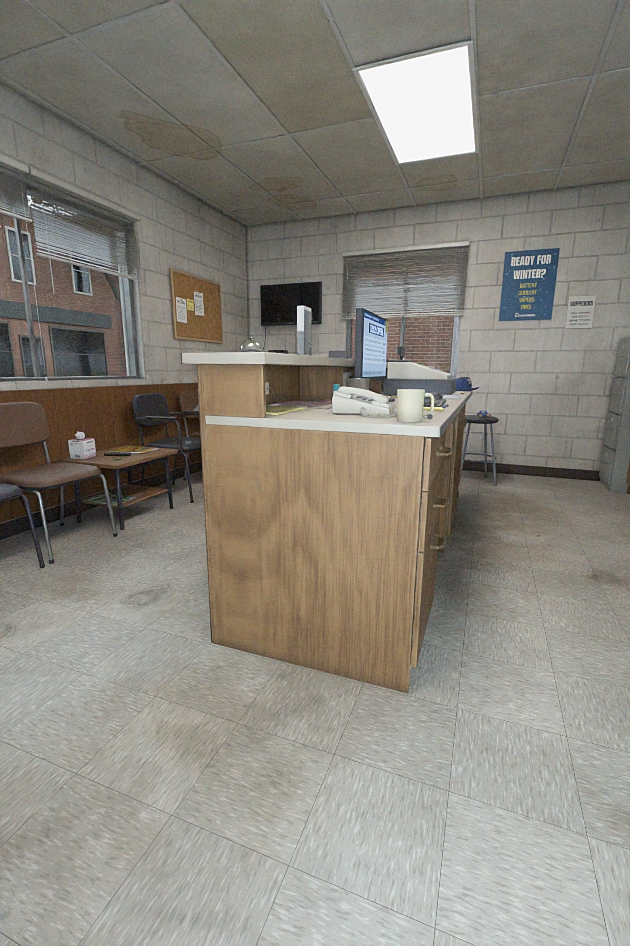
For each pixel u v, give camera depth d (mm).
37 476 2471
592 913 870
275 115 2831
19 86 2539
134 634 1779
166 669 1574
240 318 5102
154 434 3929
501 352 4374
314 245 4807
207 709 1390
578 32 2116
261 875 934
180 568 2371
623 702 1428
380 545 1386
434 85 2500
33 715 1360
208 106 2737
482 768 1189
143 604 2006
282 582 1547
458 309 4406
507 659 1639
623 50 2232
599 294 3992
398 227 4472
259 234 5001
